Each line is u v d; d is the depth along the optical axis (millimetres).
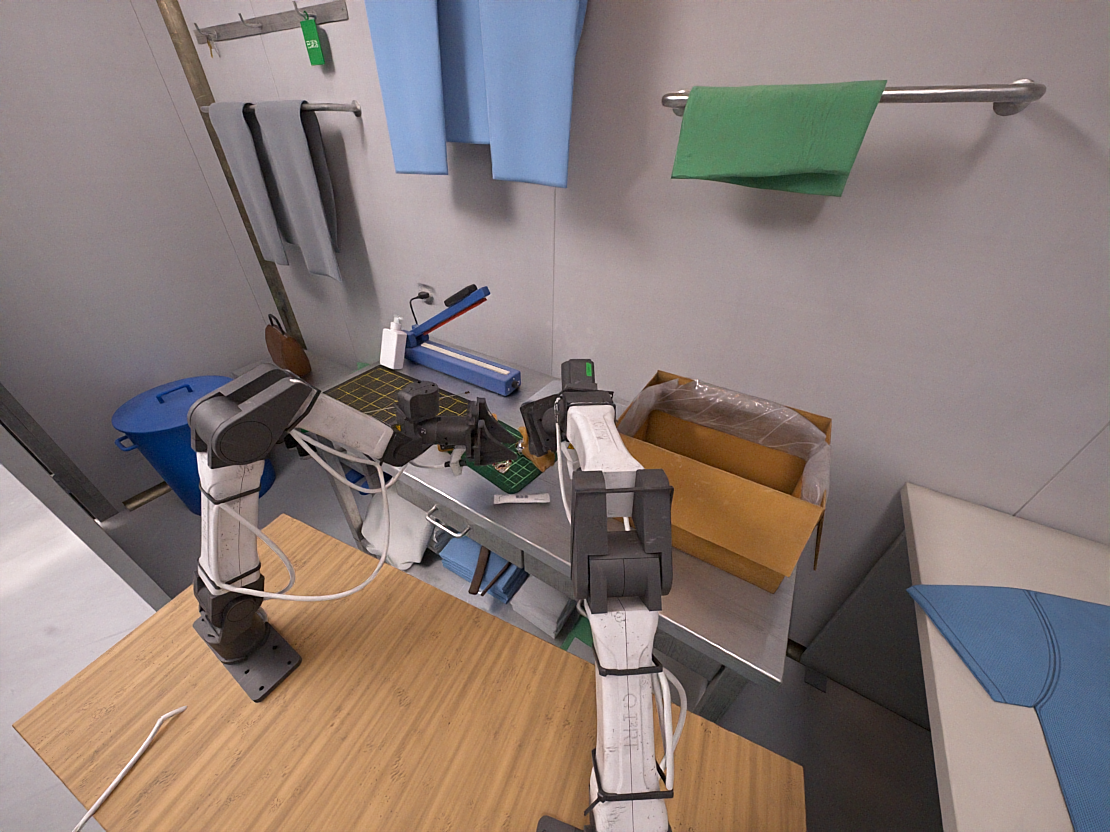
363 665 609
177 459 1599
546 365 1355
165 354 1785
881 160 701
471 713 560
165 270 1697
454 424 762
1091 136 577
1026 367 730
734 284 923
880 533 1022
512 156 892
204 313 1858
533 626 1231
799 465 817
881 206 730
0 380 1421
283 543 785
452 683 590
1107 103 558
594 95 890
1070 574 729
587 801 488
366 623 660
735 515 631
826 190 682
